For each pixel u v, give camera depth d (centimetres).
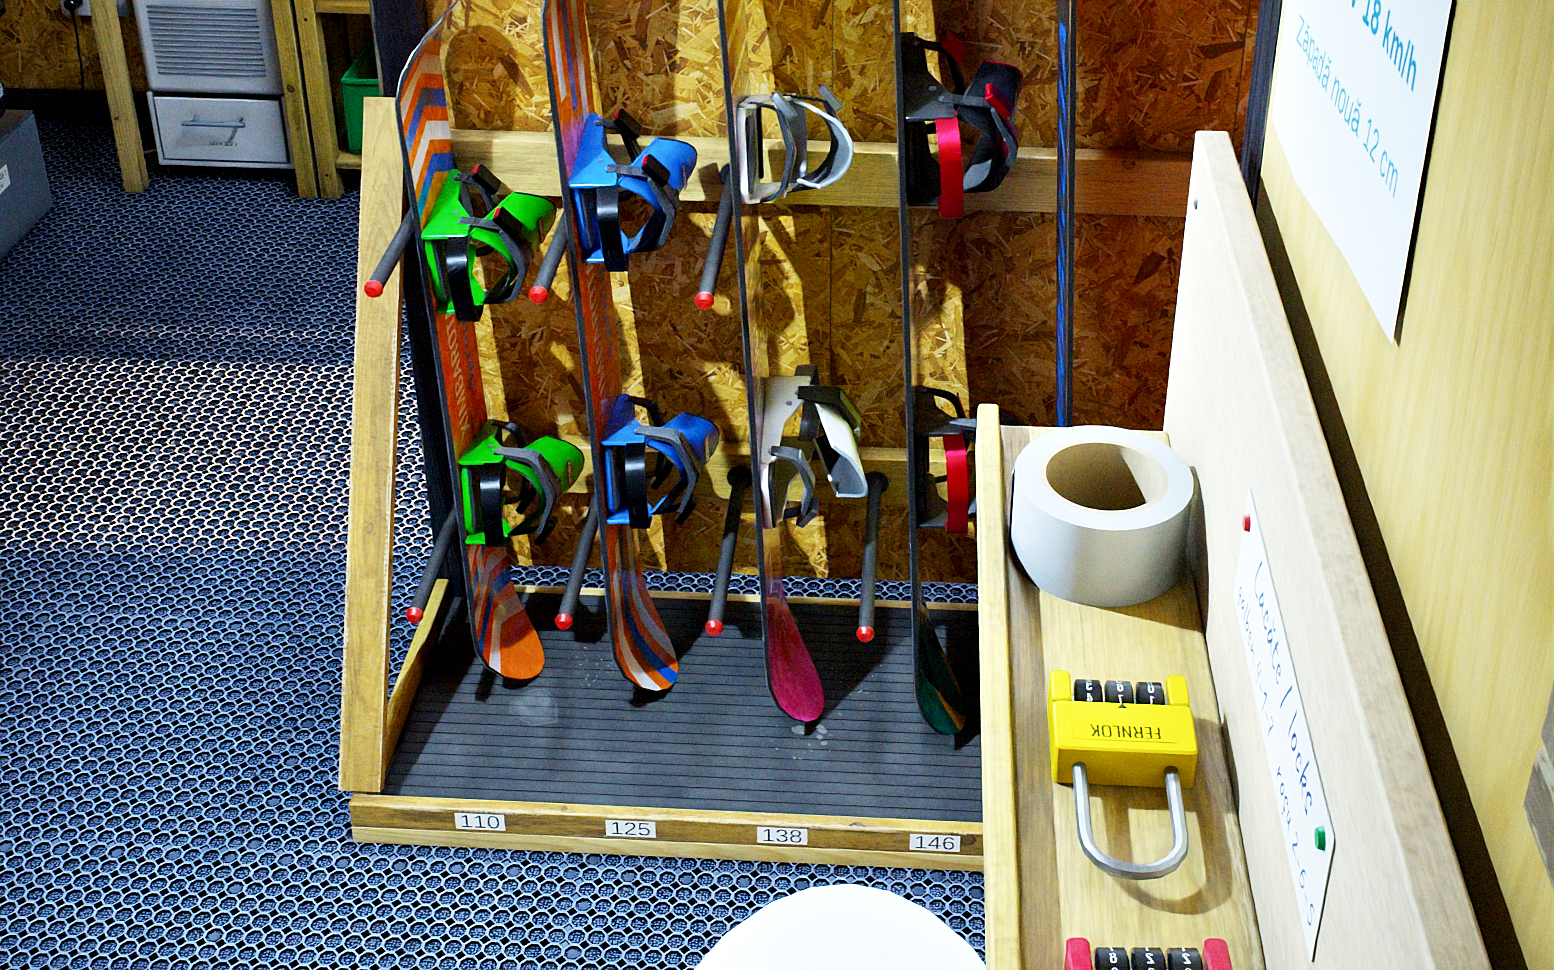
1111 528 89.6
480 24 263.1
